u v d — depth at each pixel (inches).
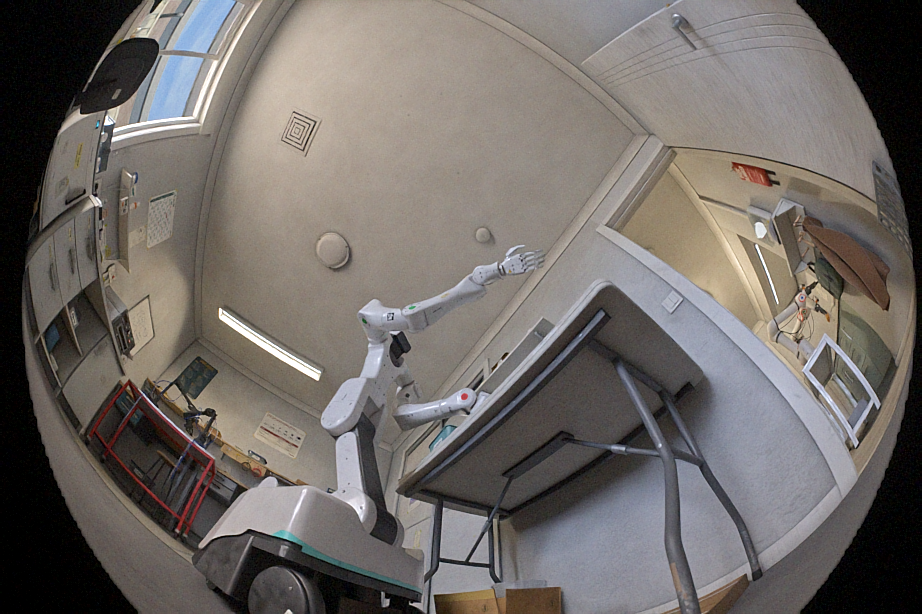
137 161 34.05
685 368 28.60
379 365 46.60
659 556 21.24
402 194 83.78
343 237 90.26
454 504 44.40
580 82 64.75
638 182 65.84
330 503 17.98
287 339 111.69
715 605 6.02
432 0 52.01
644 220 85.56
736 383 25.34
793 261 40.95
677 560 7.62
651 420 18.92
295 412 127.05
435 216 87.33
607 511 32.64
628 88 47.31
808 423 13.05
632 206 68.68
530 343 66.26
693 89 30.55
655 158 61.97
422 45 60.48
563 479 39.99
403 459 123.17
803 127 13.45
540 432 33.23
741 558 11.85
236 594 8.50
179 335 93.83
